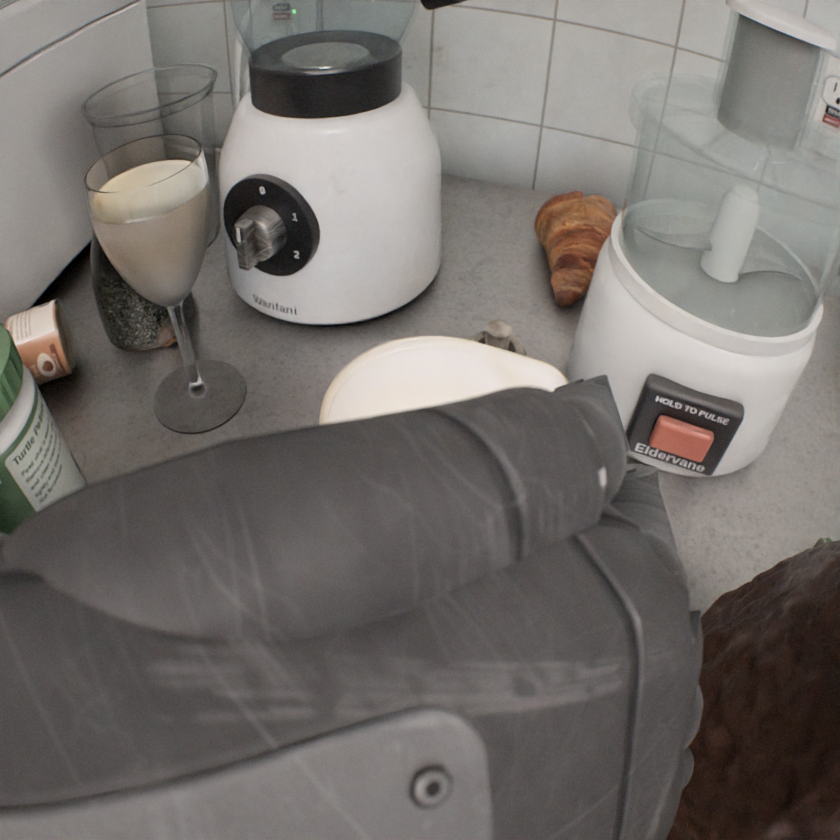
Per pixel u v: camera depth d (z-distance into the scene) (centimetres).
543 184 60.3
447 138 59.4
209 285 49.5
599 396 7.0
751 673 16.1
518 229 56.0
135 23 47.0
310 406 41.4
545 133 56.3
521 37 49.9
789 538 35.6
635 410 35.2
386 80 37.1
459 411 5.6
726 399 32.8
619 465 6.2
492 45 51.2
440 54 53.1
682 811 16.5
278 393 42.1
